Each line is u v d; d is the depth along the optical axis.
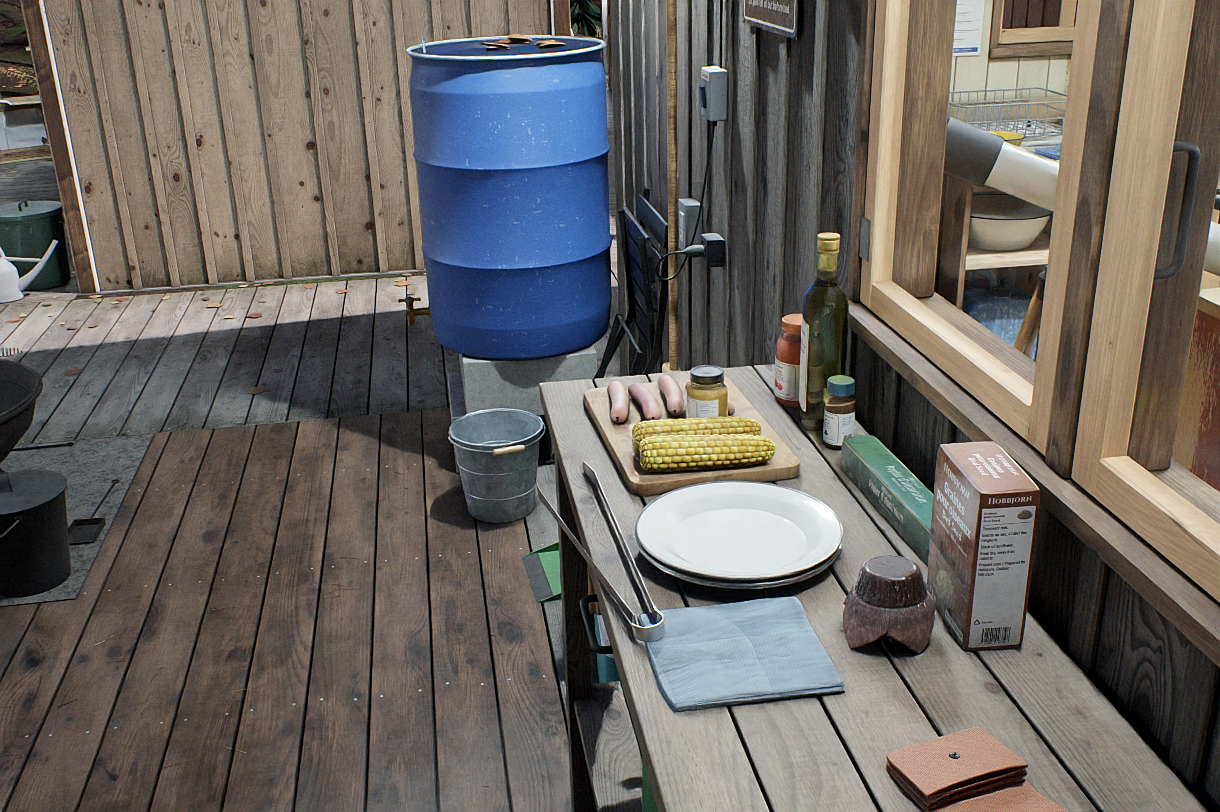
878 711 1.173
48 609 3.075
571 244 3.482
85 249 5.632
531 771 2.445
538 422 3.471
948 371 1.511
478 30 5.539
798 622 1.305
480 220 3.406
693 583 1.405
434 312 3.660
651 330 3.171
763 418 1.850
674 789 1.077
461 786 2.409
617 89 3.829
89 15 5.264
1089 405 1.189
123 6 5.273
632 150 3.609
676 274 2.668
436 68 3.313
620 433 1.761
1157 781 1.069
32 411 3.478
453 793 2.390
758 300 2.385
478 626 2.947
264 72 5.464
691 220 2.767
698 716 1.173
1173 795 1.052
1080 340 1.187
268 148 5.590
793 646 1.265
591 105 3.408
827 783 1.079
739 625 1.304
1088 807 1.042
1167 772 1.080
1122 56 1.082
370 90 5.572
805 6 1.951
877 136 1.679
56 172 5.486
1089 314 1.175
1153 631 1.120
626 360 4.069
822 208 1.951
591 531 1.528
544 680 2.732
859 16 1.719
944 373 1.534
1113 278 1.128
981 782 1.050
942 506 1.296
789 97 2.075
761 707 1.184
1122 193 1.101
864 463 1.584
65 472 3.833
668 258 2.923
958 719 1.158
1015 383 1.366
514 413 3.543
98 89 5.382
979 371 1.424
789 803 1.057
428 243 3.578
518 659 2.812
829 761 1.107
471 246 3.446
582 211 3.477
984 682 1.212
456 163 3.364
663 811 1.066
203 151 5.558
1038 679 1.213
